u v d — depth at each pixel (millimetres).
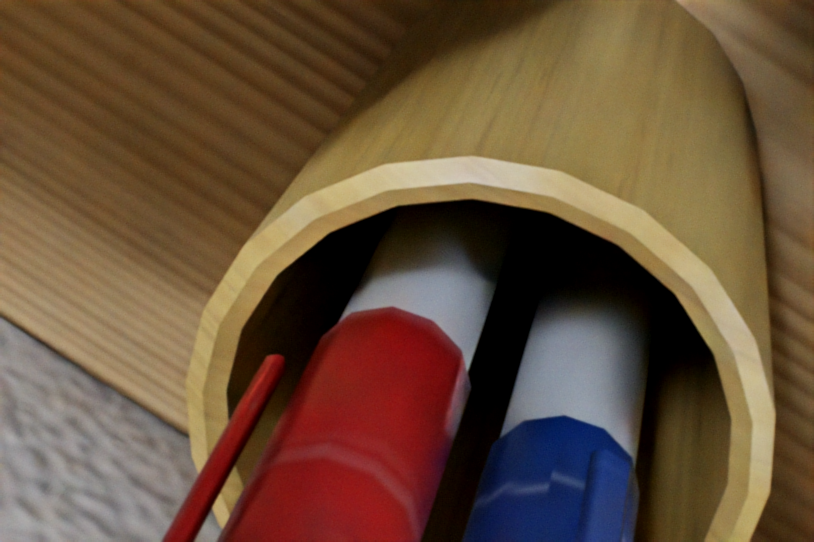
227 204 264
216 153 261
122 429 278
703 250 166
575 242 216
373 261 190
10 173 268
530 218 250
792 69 242
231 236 266
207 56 256
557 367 185
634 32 214
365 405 154
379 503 143
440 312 176
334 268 219
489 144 167
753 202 205
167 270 270
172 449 281
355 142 180
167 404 278
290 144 259
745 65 243
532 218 250
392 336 166
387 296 176
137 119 261
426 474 153
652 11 226
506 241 204
